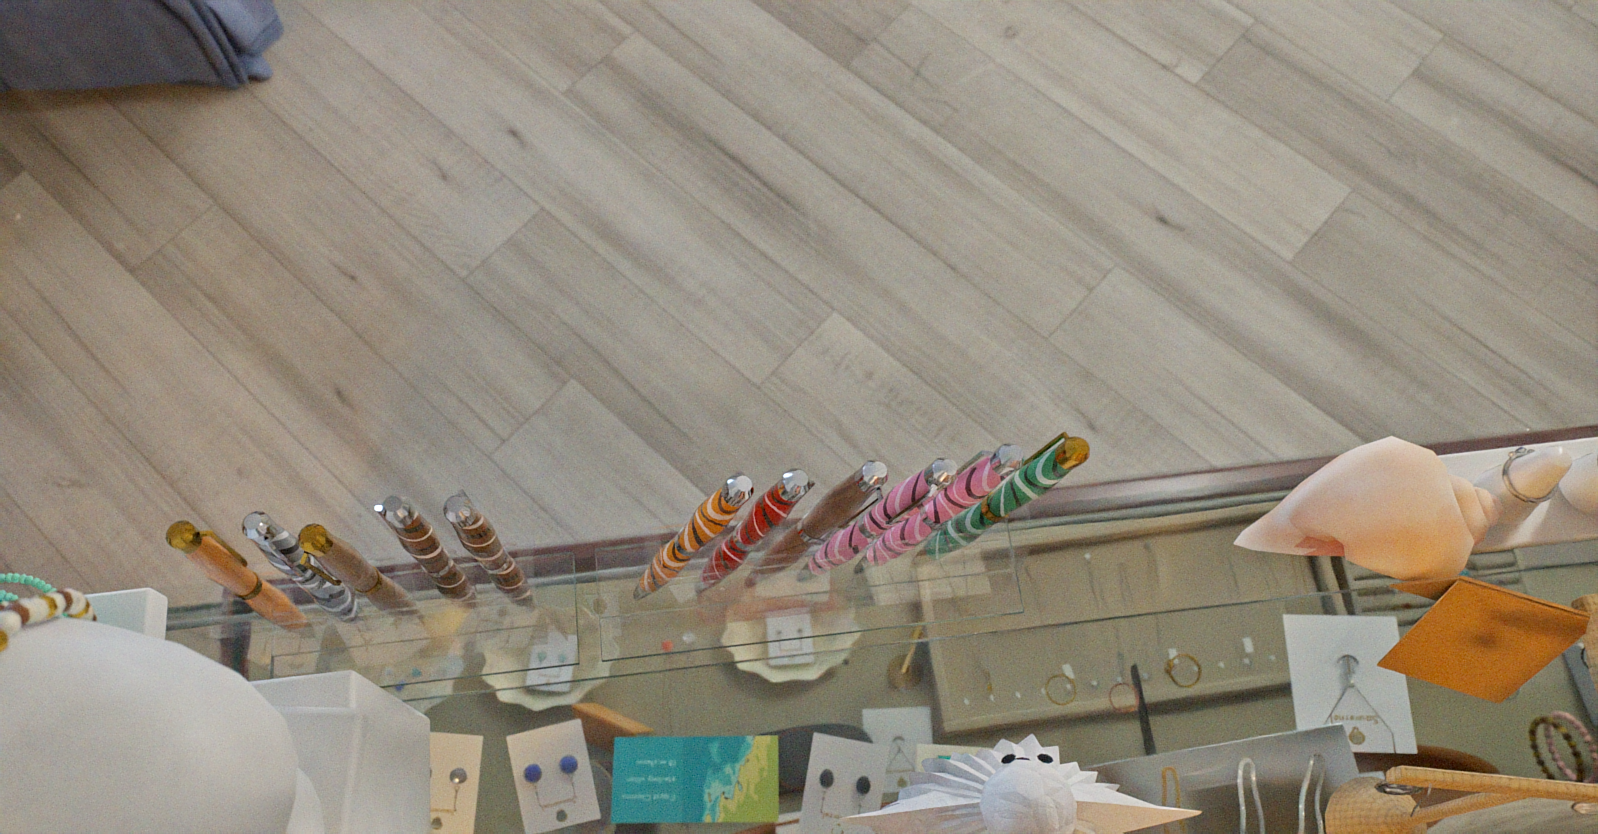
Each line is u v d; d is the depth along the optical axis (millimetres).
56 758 263
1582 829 808
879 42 2272
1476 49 2212
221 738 280
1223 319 2037
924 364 2030
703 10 2316
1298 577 1493
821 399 2014
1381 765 1396
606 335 2073
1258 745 854
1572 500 566
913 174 2165
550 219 2161
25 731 263
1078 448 454
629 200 2169
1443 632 518
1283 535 562
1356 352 2006
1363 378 1989
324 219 2181
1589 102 2162
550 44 2301
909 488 471
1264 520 567
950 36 2270
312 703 464
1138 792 846
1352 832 513
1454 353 1998
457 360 2068
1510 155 2129
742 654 1469
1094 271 2080
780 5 2313
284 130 2254
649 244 2135
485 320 2093
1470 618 506
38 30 2086
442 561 495
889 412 2001
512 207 2174
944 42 2266
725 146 2202
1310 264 2068
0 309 2140
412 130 2243
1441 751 1372
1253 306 2044
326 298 2122
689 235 2138
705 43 2287
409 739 526
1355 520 542
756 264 2111
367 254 2151
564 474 1984
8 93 2311
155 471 2016
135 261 2165
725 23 2302
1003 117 2201
